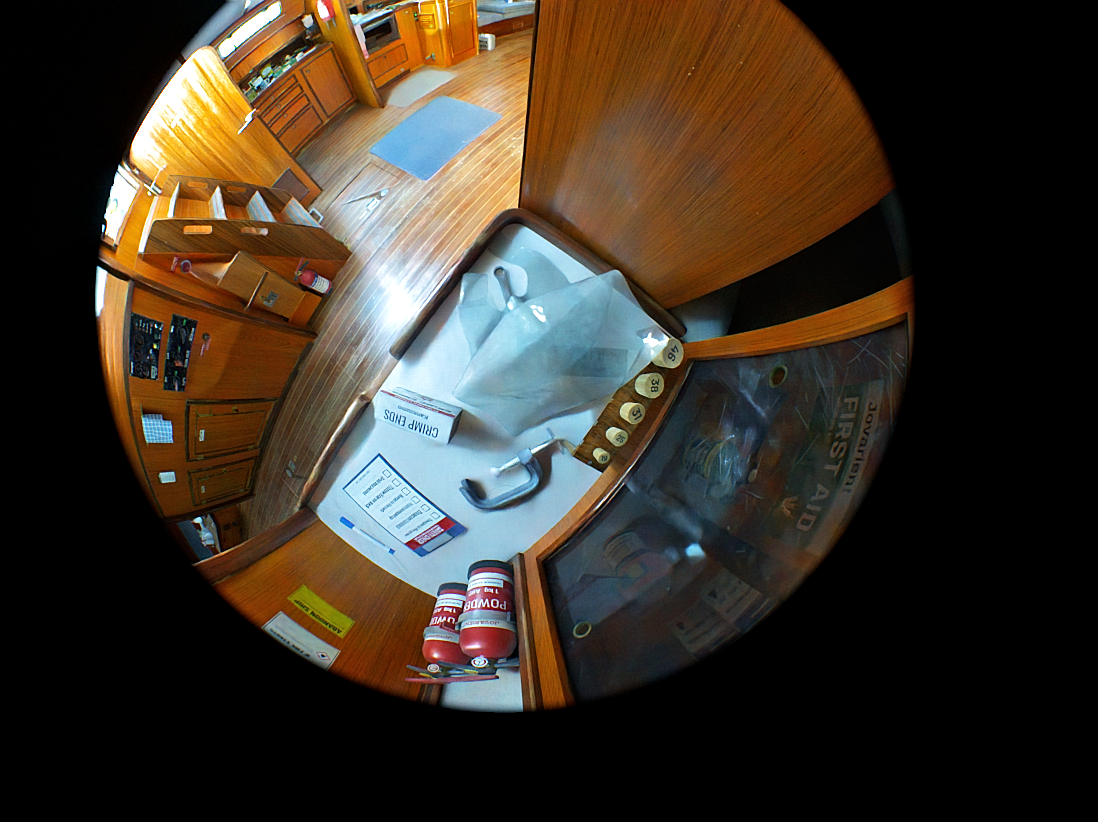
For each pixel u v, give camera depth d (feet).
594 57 0.480
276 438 3.783
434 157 5.229
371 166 5.242
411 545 1.113
